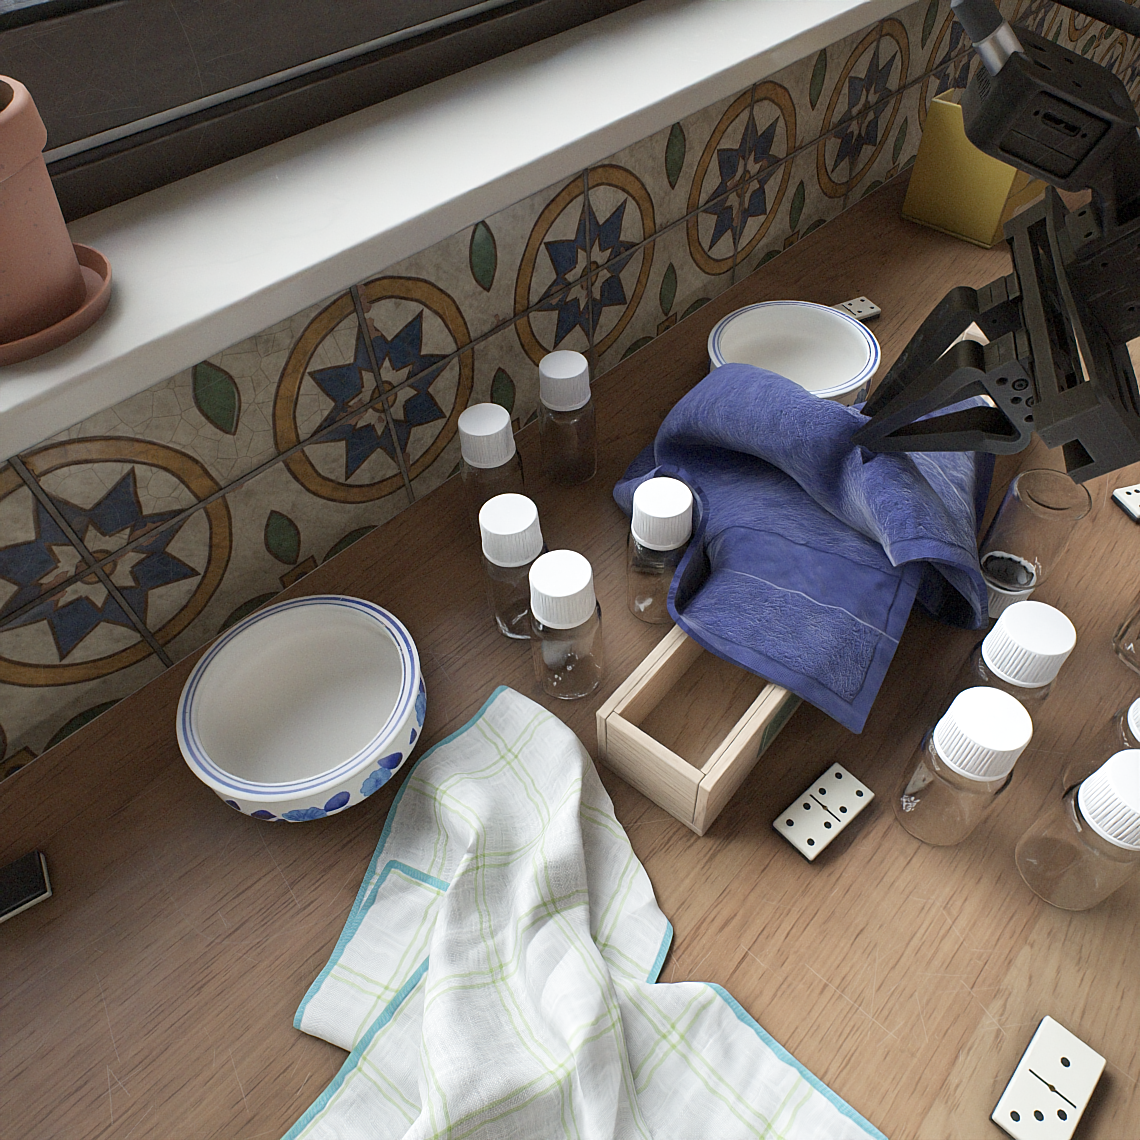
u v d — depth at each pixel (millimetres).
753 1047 329
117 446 421
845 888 370
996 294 354
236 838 398
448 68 582
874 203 796
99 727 444
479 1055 301
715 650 387
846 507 424
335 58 538
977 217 720
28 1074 336
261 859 391
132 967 361
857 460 404
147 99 462
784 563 421
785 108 703
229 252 424
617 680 448
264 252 422
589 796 397
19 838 404
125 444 424
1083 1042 326
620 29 631
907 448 386
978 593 383
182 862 392
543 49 609
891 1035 331
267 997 351
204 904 378
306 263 413
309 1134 316
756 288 704
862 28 665
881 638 404
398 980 349
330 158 496
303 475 521
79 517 426
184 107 488
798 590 412
